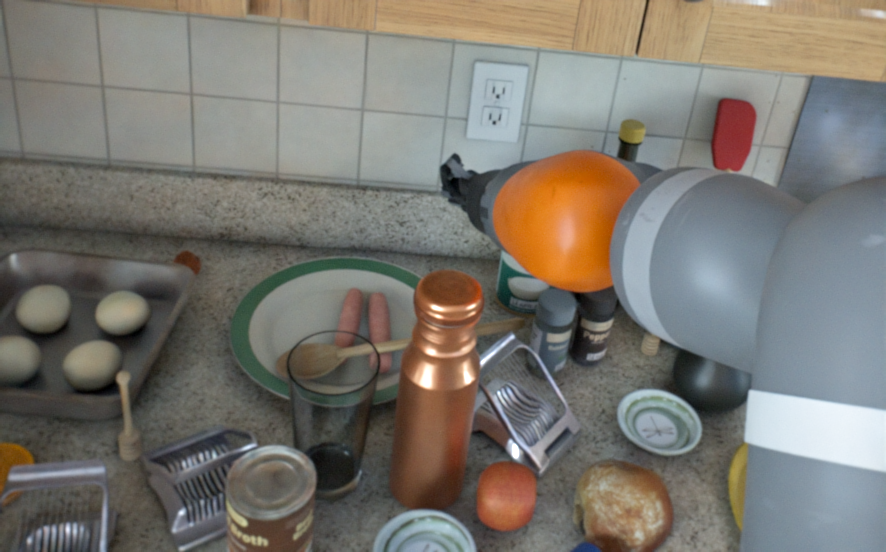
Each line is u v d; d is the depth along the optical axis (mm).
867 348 412
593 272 775
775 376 443
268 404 998
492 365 989
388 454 960
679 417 1048
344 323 1089
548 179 792
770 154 1246
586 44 803
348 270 1196
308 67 1142
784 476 425
